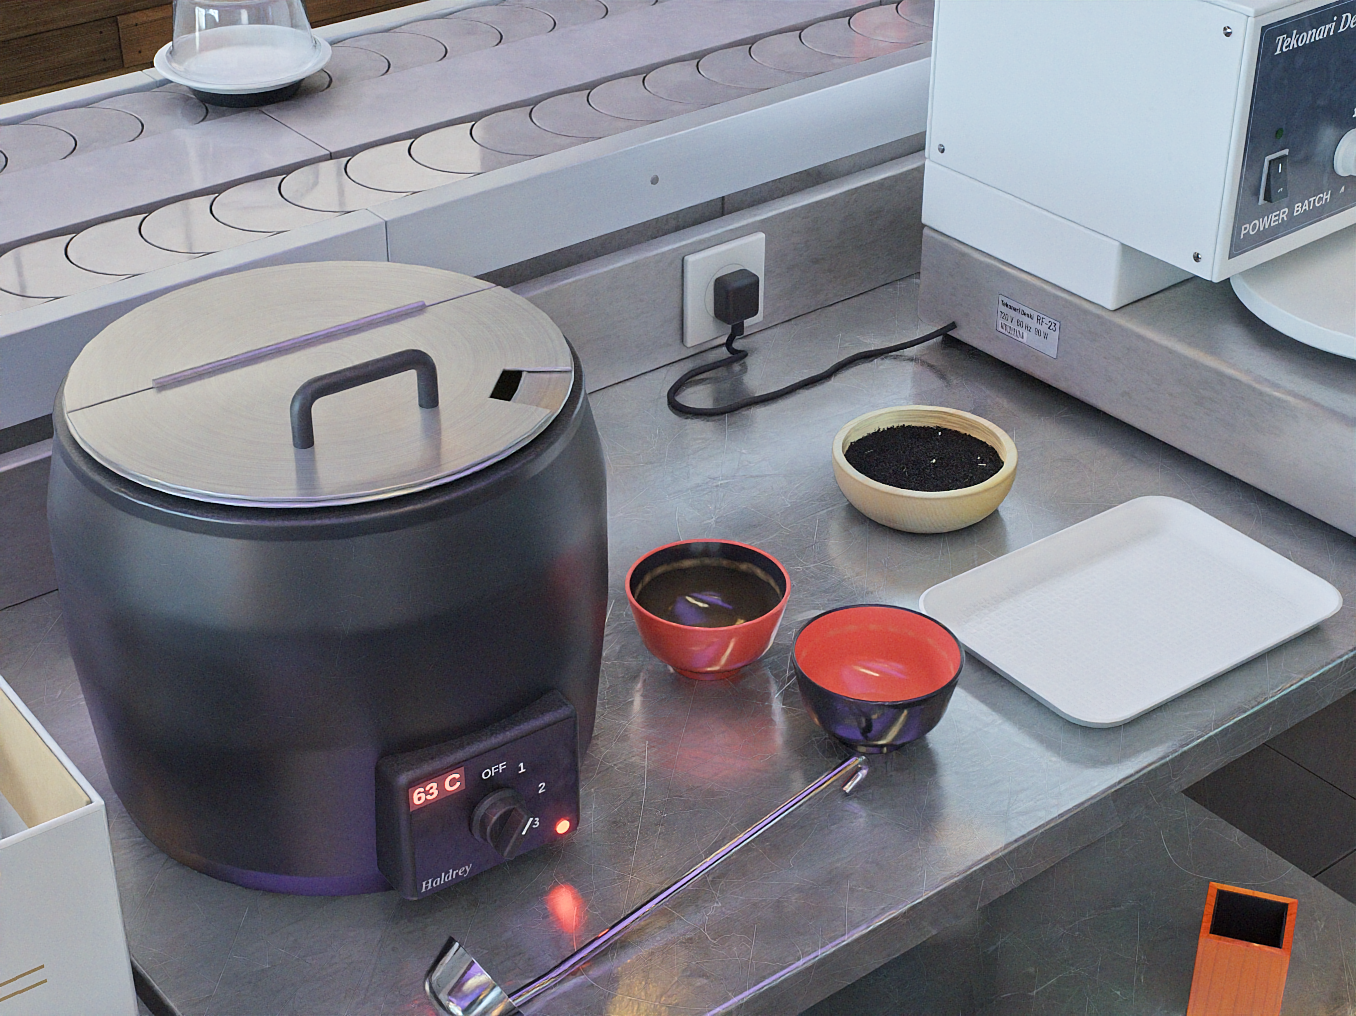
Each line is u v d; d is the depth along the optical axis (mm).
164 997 1281
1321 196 1729
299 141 1843
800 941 1320
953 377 1910
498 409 1295
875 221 2015
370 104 1912
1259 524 1711
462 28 2083
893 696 1504
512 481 1261
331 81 1979
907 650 1510
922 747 1477
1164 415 1772
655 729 1493
